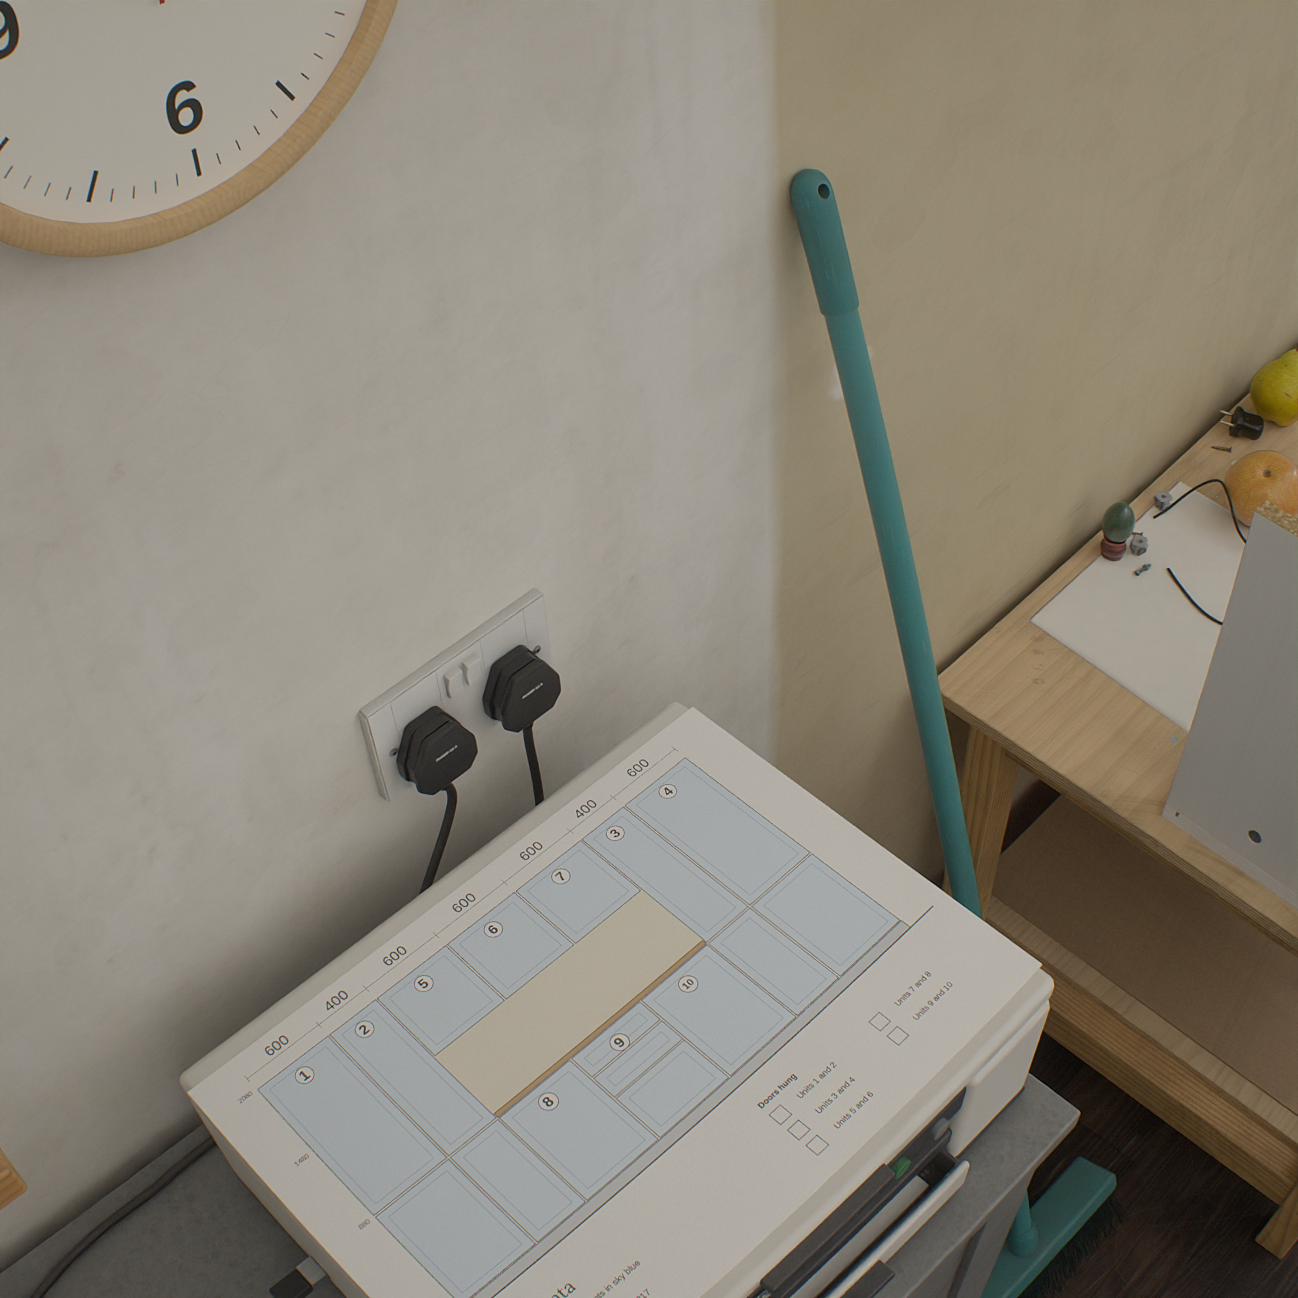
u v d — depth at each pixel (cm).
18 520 71.9
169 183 65.2
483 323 88.1
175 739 87.3
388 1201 84.8
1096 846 191.8
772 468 117.4
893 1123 86.8
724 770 104.9
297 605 89.1
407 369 85.8
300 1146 87.3
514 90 80.3
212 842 94.0
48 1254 97.1
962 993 92.3
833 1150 85.8
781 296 107.0
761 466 116.2
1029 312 134.3
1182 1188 176.4
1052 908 186.0
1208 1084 169.2
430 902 98.9
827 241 101.7
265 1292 95.6
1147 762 146.9
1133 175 135.9
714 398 107.6
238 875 97.4
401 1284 81.2
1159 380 164.4
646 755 106.1
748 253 101.9
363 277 80.0
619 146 88.2
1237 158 151.3
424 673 99.5
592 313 94.2
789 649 133.9
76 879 86.9
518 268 87.7
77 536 75.1
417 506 92.1
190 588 82.4
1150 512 170.3
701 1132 87.1
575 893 98.8
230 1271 96.6
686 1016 92.4
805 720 143.2
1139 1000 176.3
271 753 93.9
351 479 87.1
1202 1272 168.4
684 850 100.7
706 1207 83.8
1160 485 173.3
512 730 104.9
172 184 65.4
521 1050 91.3
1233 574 163.2
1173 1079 170.3
